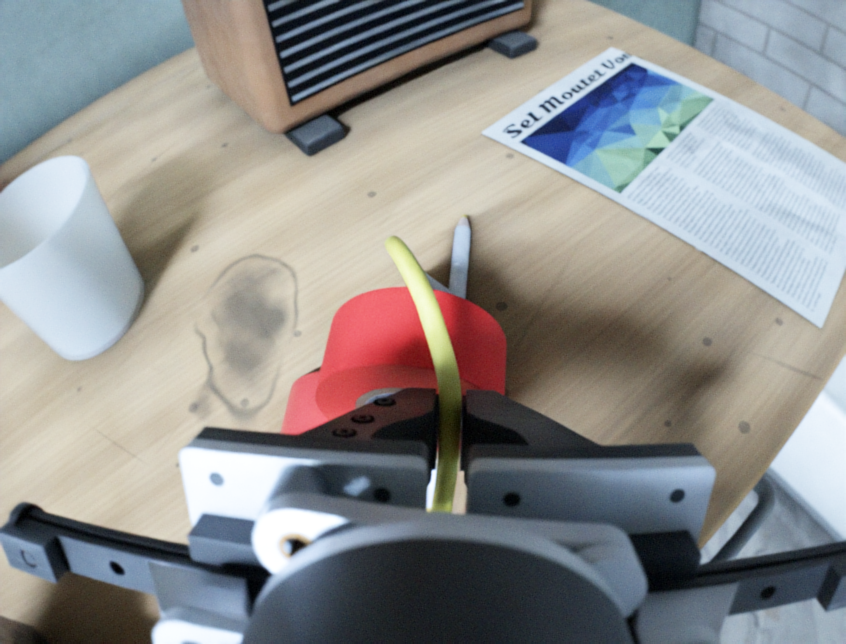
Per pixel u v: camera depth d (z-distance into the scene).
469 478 0.091
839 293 0.267
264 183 0.353
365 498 0.092
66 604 0.200
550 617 0.052
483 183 0.334
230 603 0.080
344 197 0.337
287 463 0.092
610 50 0.423
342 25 0.325
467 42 0.400
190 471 0.093
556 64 0.414
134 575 0.088
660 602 0.081
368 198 0.334
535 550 0.064
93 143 0.419
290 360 0.272
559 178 0.333
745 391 0.241
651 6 0.944
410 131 0.371
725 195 0.315
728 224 0.300
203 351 0.278
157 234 0.336
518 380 0.256
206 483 0.093
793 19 0.873
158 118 0.424
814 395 0.235
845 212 0.302
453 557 0.060
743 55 1.037
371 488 0.092
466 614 0.051
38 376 0.278
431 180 0.339
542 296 0.282
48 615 0.196
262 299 0.295
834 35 0.814
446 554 0.060
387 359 0.180
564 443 0.125
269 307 0.291
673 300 0.274
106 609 0.200
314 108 0.356
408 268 0.170
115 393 0.268
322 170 0.354
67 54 0.422
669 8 0.983
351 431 0.128
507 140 0.355
